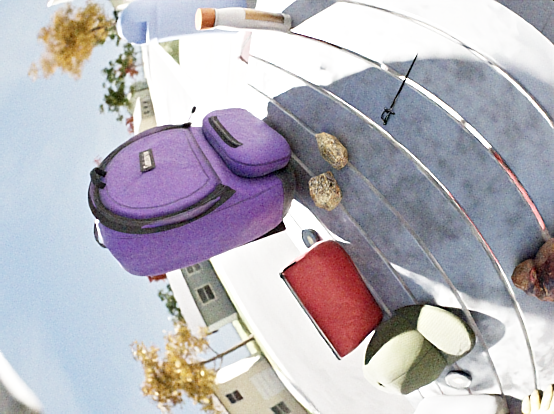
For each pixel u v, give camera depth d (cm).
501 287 10.1
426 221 18.3
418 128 15.6
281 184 30.6
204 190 25.0
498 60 5.1
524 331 6.1
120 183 23.6
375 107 18.8
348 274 30.1
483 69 6.9
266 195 29.0
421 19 9.0
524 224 7.6
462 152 12.3
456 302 15.8
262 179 30.1
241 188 27.8
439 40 9.0
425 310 18.9
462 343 12.7
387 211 22.9
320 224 36.6
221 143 29.3
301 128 31.1
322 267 30.1
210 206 23.1
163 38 103.7
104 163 26.3
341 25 16.3
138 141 31.3
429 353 16.2
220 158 30.8
